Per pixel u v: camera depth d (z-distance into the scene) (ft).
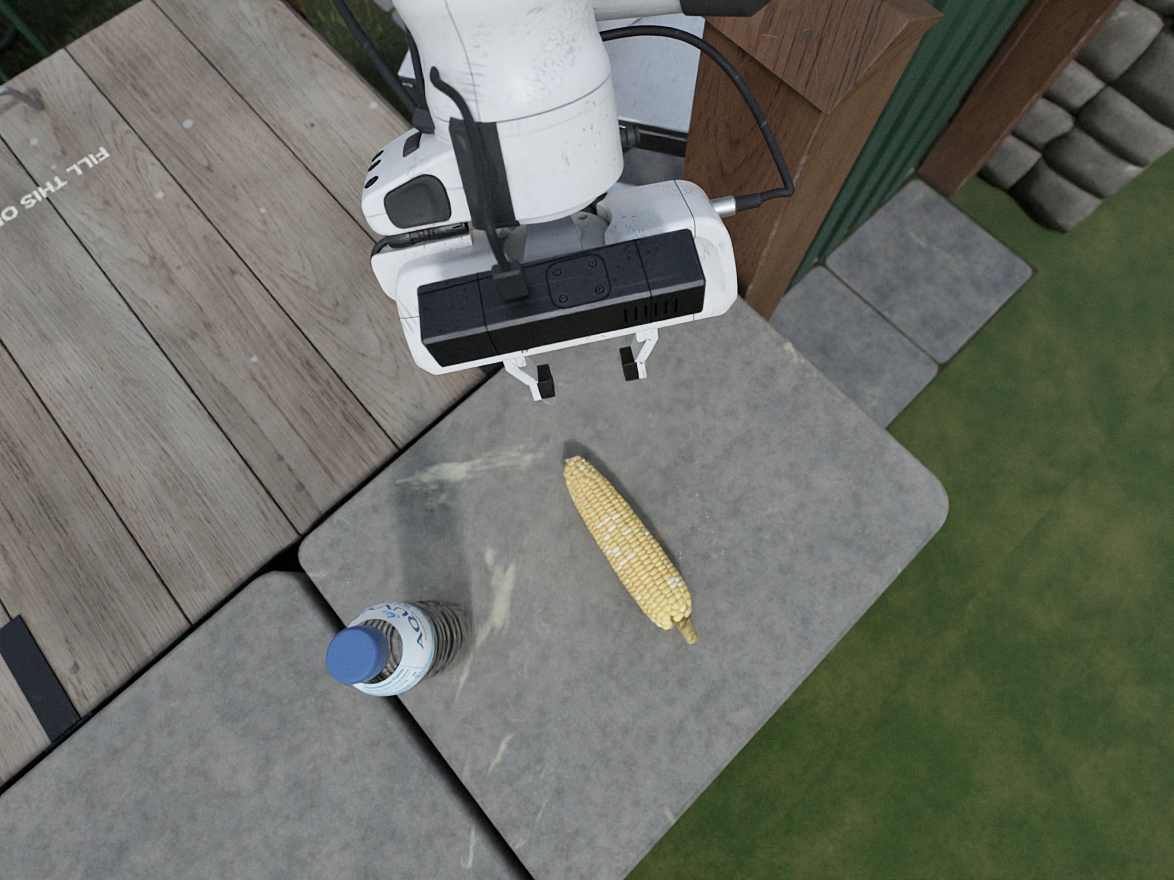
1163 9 3.910
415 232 1.078
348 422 2.182
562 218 1.002
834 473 2.002
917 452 4.978
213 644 1.882
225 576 2.034
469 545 1.956
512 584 1.919
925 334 5.156
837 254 5.390
